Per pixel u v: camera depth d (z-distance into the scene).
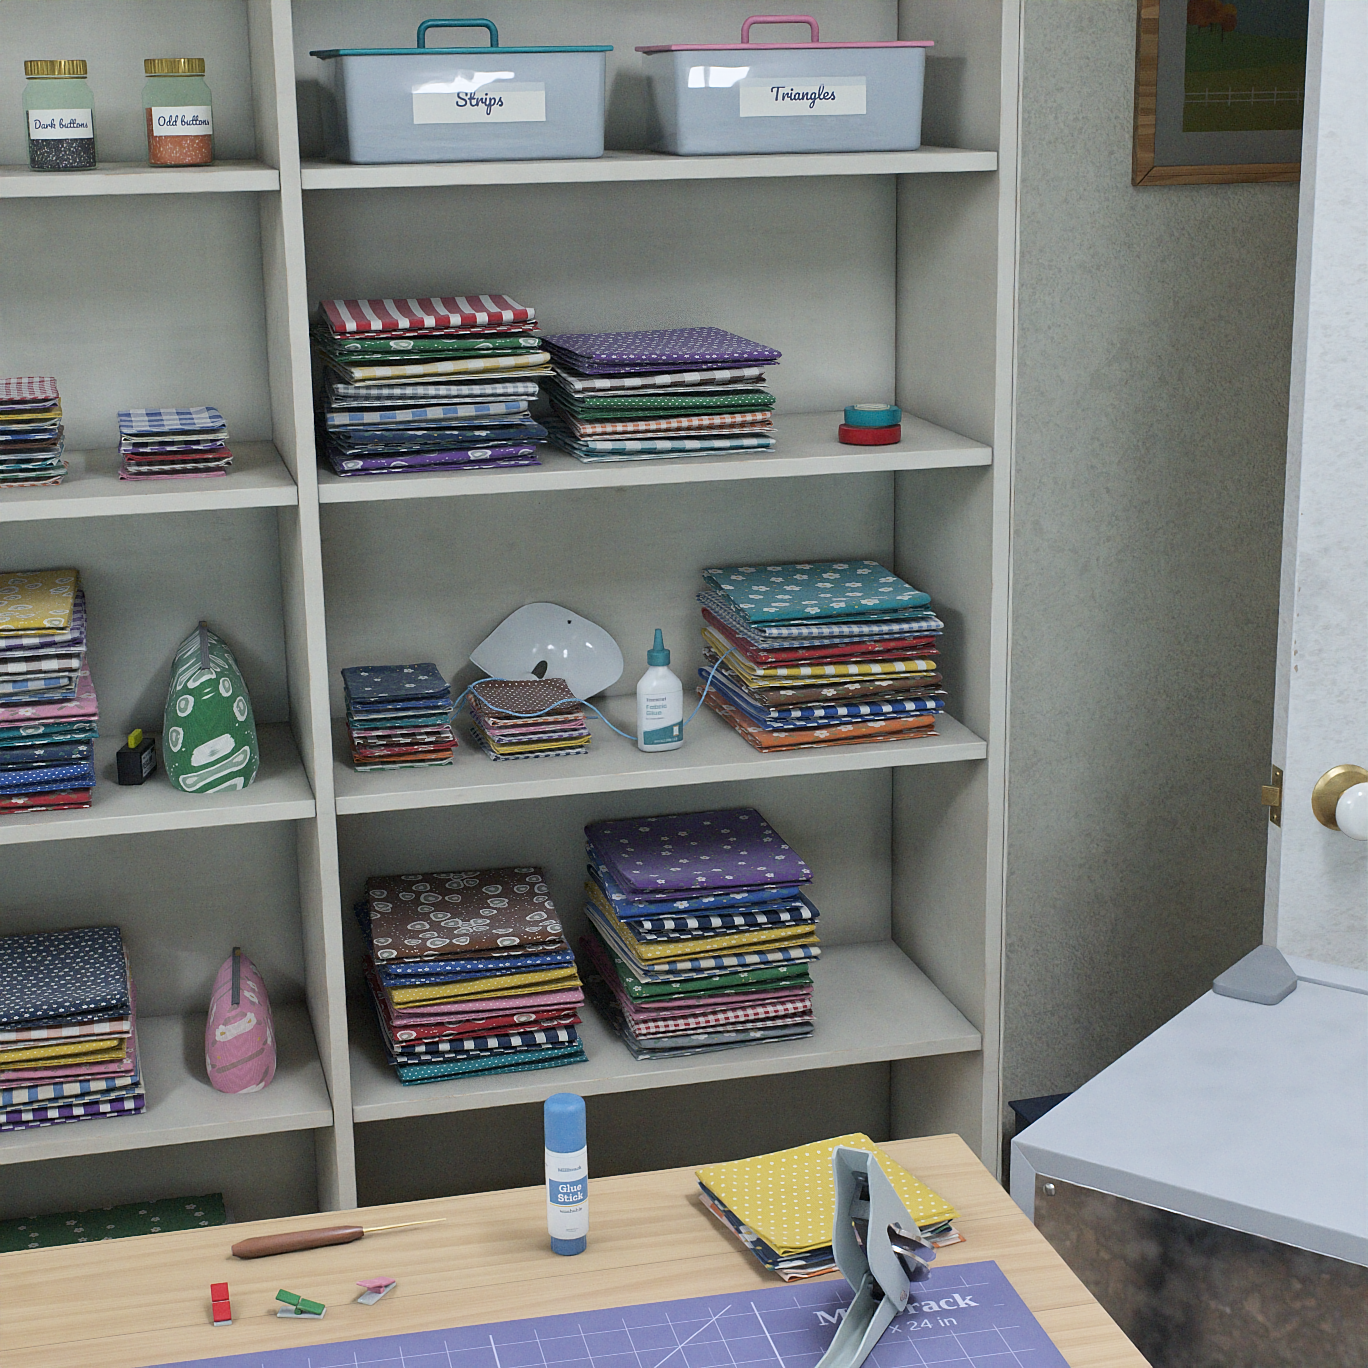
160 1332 1.362
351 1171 2.661
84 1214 2.855
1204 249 3.025
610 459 2.582
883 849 3.096
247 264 2.720
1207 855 3.242
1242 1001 1.928
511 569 2.883
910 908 3.045
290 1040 2.833
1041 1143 1.681
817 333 2.904
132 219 2.678
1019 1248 1.443
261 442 2.756
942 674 2.859
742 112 2.551
